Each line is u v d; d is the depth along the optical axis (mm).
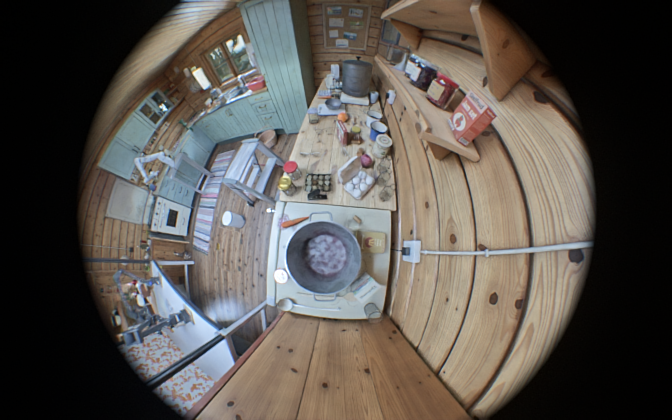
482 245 149
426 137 167
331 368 168
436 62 154
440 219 316
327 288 412
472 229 189
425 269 347
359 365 179
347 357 218
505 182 95
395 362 167
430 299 272
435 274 293
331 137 763
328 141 754
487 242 136
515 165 65
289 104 1197
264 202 1488
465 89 118
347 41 604
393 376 114
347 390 88
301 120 1479
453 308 169
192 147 1162
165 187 762
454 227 252
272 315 1112
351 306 471
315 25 382
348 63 517
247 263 1283
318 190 568
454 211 257
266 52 462
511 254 70
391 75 229
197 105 972
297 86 952
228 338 366
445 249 274
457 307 158
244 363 106
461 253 204
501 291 65
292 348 234
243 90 1083
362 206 642
